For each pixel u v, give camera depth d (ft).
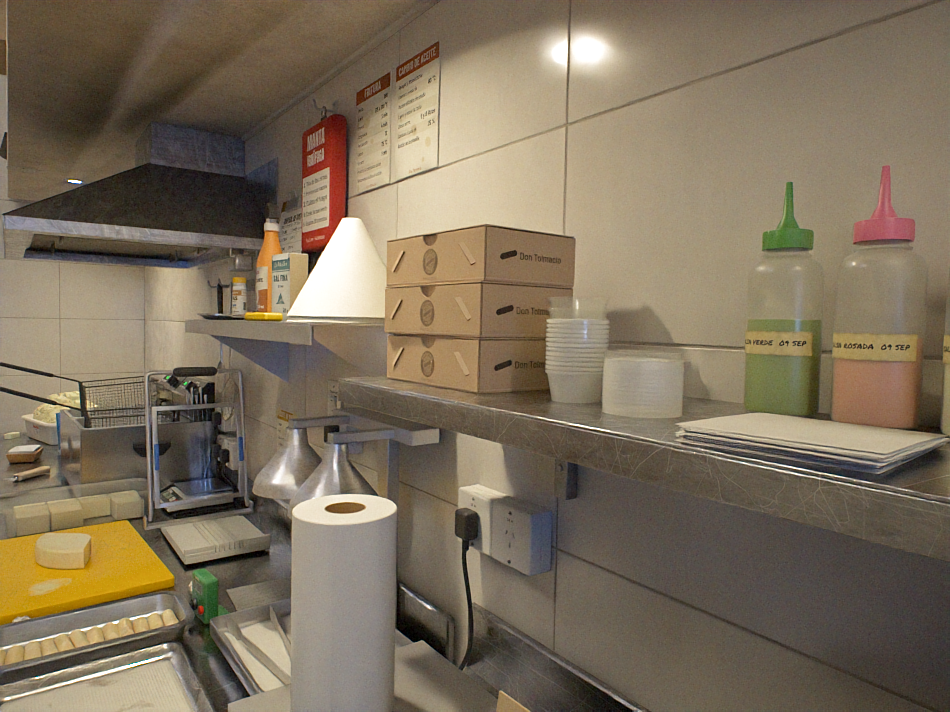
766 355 1.757
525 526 2.787
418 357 2.520
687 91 2.255
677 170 2.292
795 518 1.135
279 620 3.917
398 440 3.450
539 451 1.682
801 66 1.931
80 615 3.835
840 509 1.074
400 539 3.949
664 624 2.359
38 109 5.662
